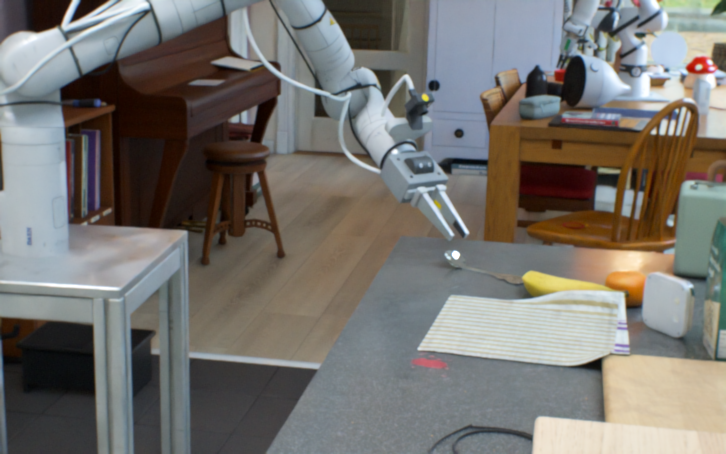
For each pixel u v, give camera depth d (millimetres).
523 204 4752
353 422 1224
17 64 1642
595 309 1597
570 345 1469
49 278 1628
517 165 4296
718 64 7011
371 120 1947
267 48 7681
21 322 3887
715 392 1288
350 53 1953
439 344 1462
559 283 1632
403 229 5828
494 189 4337
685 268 1787
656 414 1223
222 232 5427
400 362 1402
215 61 5537
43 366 3600
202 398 3624
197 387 3712
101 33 1680
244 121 7631
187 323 1946
